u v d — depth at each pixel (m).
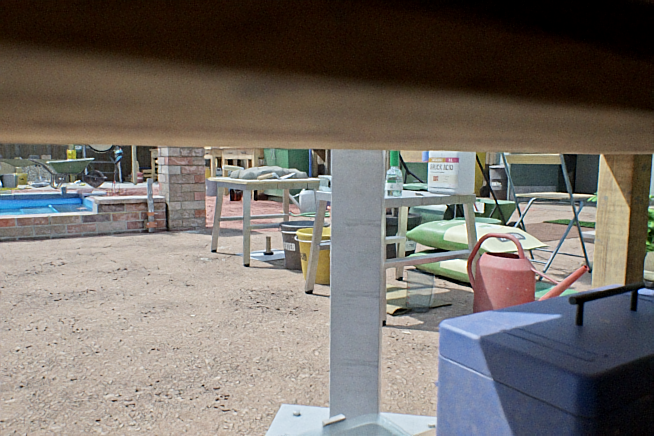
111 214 4.508
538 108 0.139
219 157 10.315
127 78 0.091
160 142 0.466
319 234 2.510
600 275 1.081
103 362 1.691
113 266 3.181
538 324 0.757
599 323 0.764
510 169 7.984
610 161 1.050
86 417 1.334
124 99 0.124
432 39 0.111
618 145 0.456
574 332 0.723
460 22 0.114
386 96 0.115
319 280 2.758
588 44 0.140
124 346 1.835
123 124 0.218
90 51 0.077
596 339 0.695
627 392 0.611
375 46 0.103
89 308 2.294
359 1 0.100
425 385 1.533
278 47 0.092
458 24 0.114
